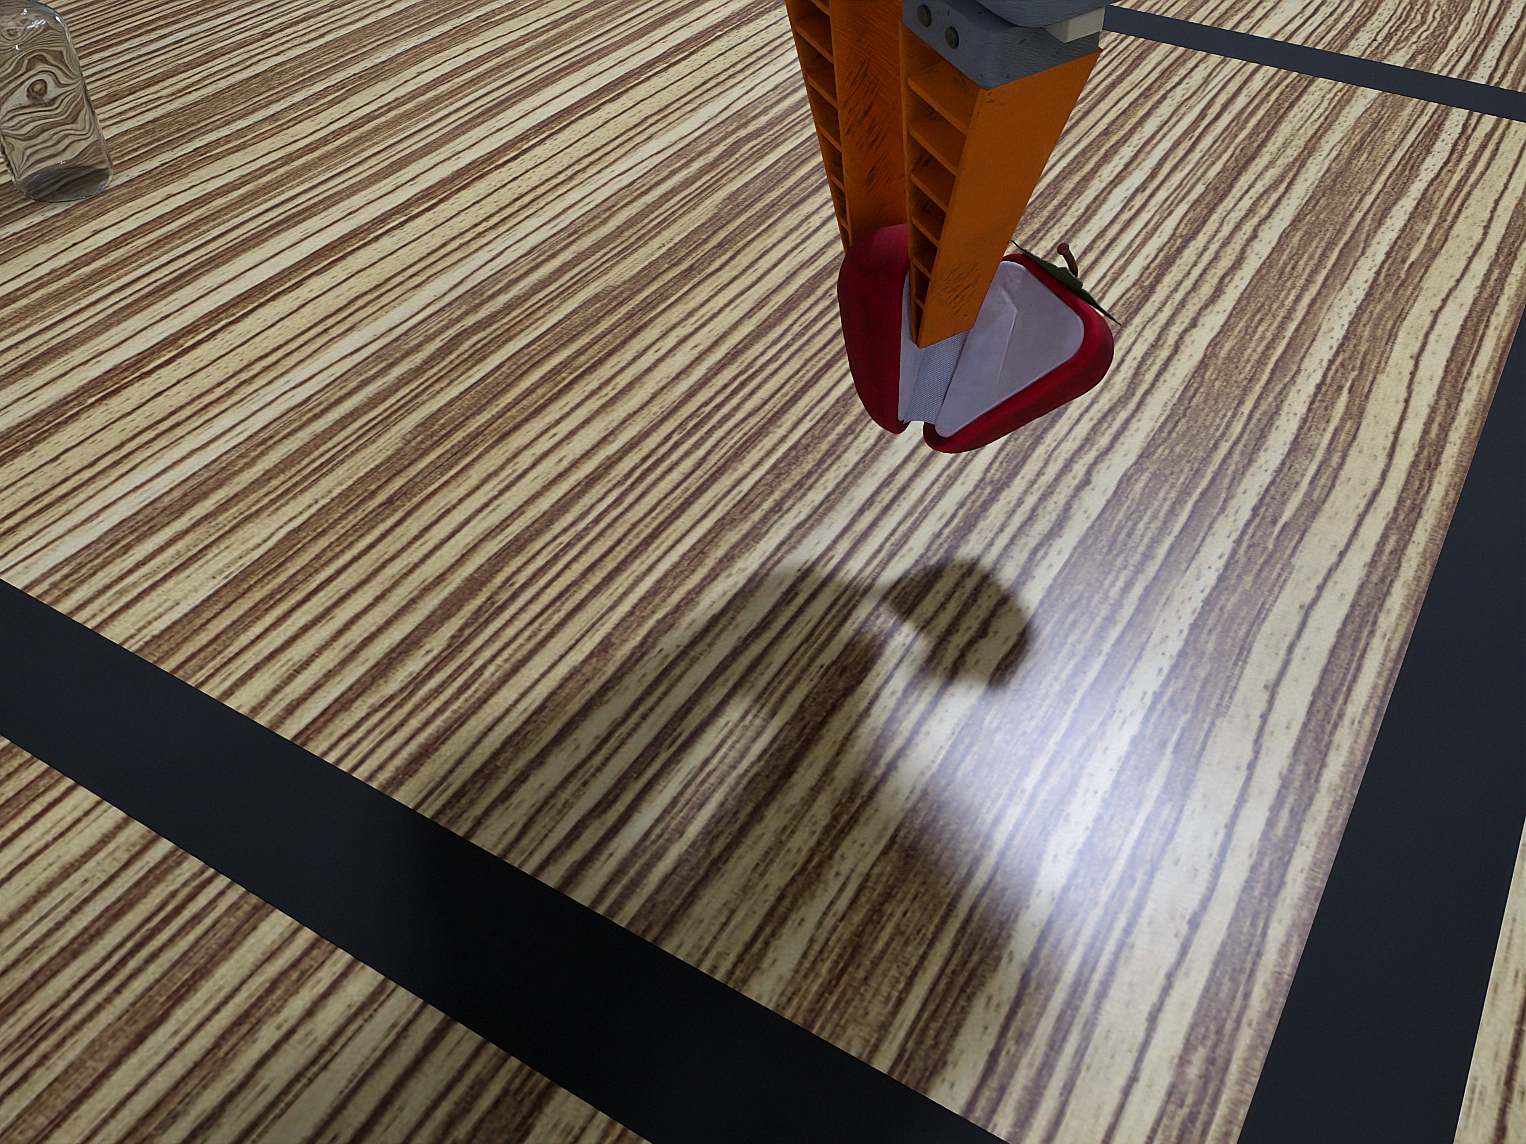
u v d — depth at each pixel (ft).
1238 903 1.048
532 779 1.127
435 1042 0.951
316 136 2.031
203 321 1.643
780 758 1.148
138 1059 0.938
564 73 2.223
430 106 2.118
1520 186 1.975
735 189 1.926
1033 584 1.316
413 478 1.423
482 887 1.046
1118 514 1.398
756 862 1.069
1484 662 1.246
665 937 1.017
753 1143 0.900
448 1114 0.912
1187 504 1.413
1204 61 2.308
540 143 2.026
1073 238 1.835
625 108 2.125
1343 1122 0.918
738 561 1.334
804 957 1.006
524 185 1.924
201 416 1.498
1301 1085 0.937
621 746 1.155
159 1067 0.934
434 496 1.401
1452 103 2.192
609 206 1.881
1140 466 1.460
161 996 0.974
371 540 1.348
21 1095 0.917
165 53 2.257
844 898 1.045
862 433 1.496
